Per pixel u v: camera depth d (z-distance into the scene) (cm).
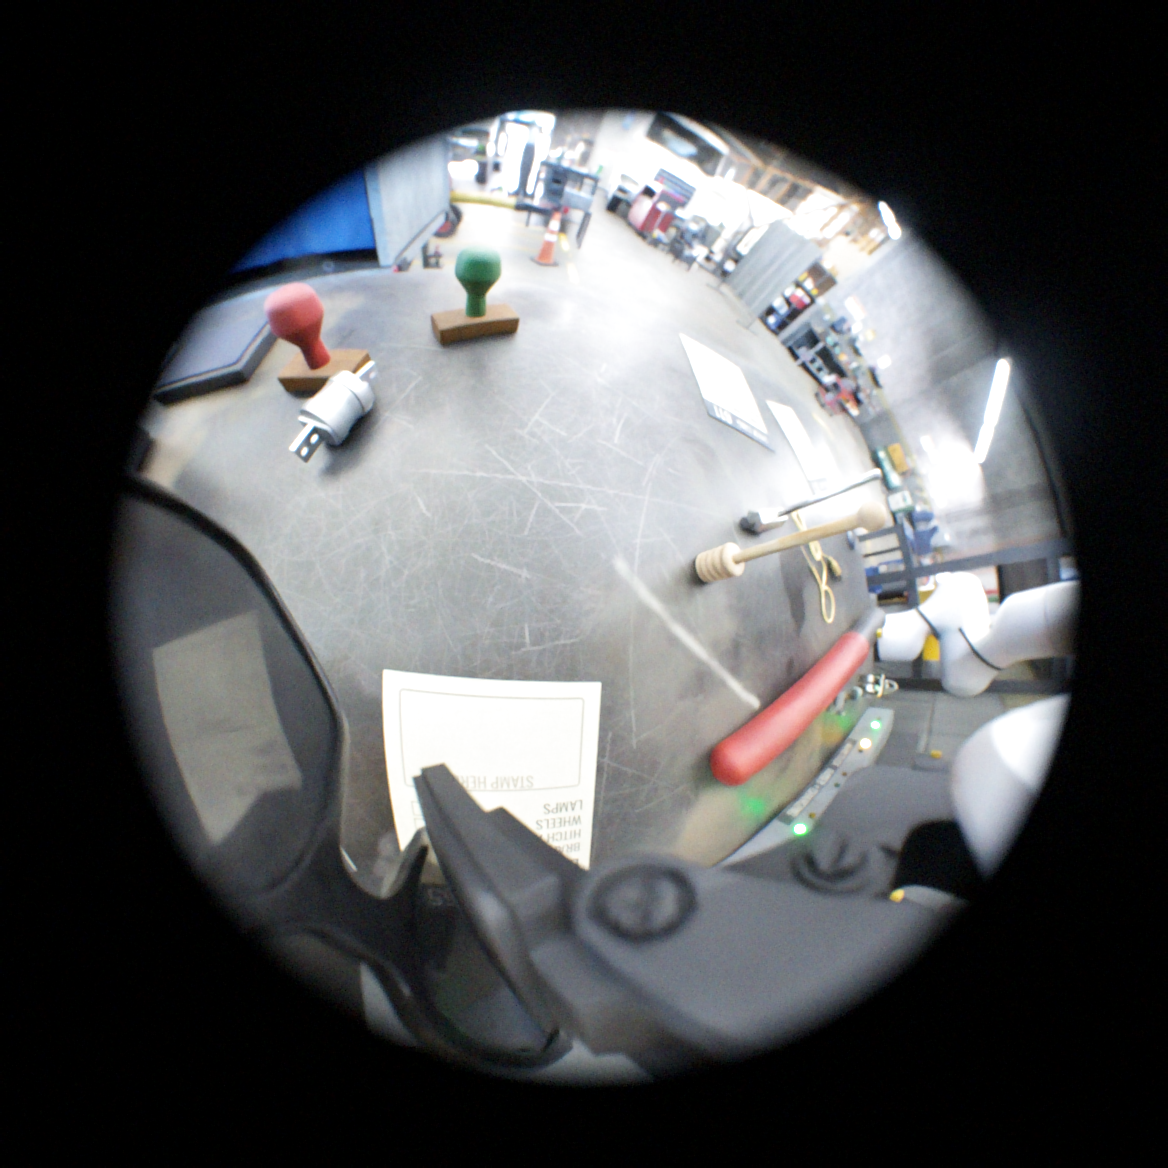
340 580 9.1
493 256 7.4
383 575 9.9
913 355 222.2
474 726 10.5
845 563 27.8
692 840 13.8
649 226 218.4
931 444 336.4
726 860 14.2
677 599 15.2
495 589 11.7
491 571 11.8
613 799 12.3
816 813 15.3
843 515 30.5
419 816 8.7
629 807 12.6
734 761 12.5
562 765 11.6
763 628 18.1
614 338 17.2
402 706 9.4
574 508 13.6
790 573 20.6
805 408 33.6
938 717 29.6
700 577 15.9
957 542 328.5
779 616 19.1
